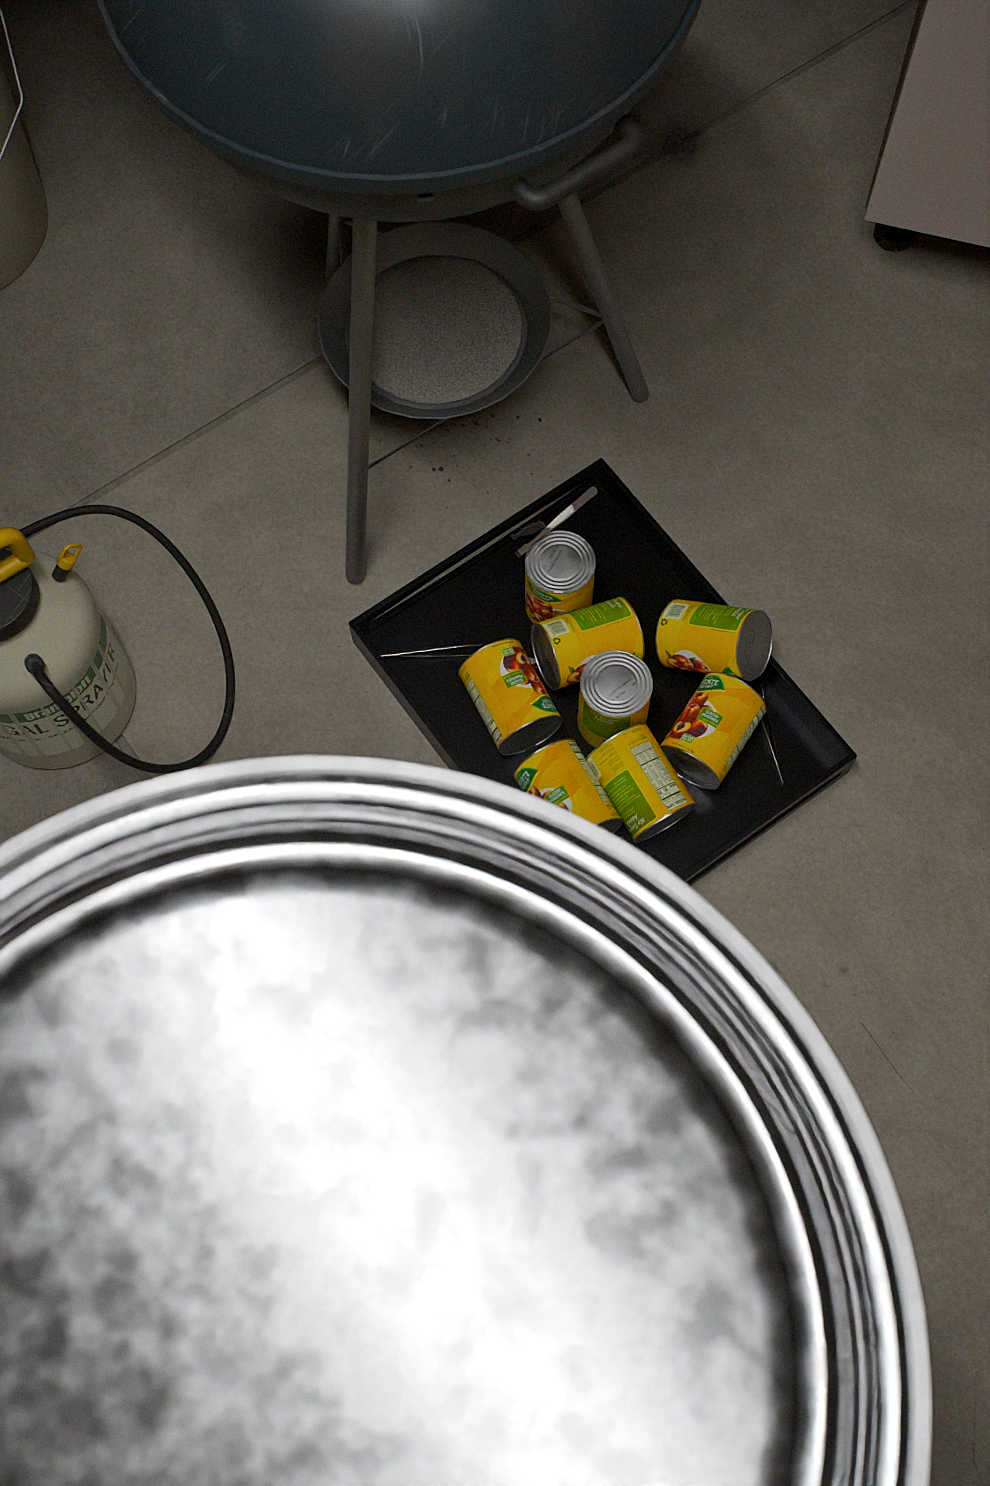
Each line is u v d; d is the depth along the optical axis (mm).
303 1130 789
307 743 1830
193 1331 758
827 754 1801
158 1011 811
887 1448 740
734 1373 746
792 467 1935
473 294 1817
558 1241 768
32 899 848
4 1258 772
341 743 1829
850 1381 755
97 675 1709
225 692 1854
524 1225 771
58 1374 753
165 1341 757
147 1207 778
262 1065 800
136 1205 779
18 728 1703
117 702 1786
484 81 1175
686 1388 744
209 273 2052
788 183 2077
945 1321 1602
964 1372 1585
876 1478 736
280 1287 764
